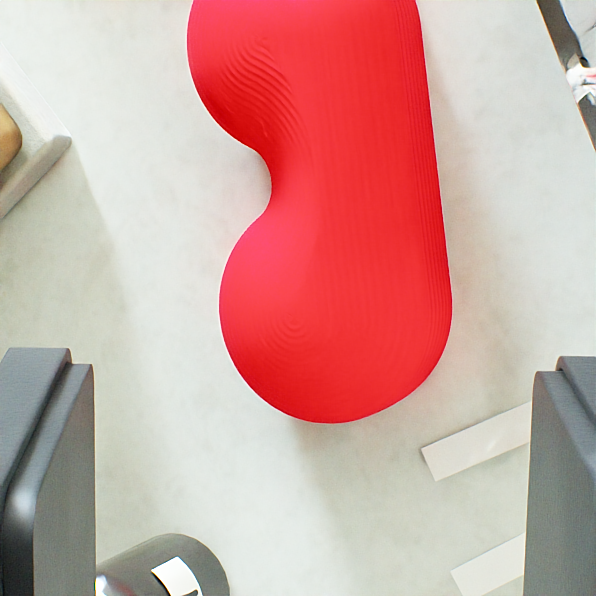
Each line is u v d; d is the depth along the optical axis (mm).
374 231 327
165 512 377
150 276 373
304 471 362
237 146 361
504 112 337
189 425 373
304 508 363
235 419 368
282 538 366
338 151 325
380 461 355
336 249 326
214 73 335
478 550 348
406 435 352
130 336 376
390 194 327
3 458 121
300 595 366
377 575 358
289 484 364
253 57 327
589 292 333
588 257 333
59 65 377
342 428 358
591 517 123
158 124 368
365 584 359
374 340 328
